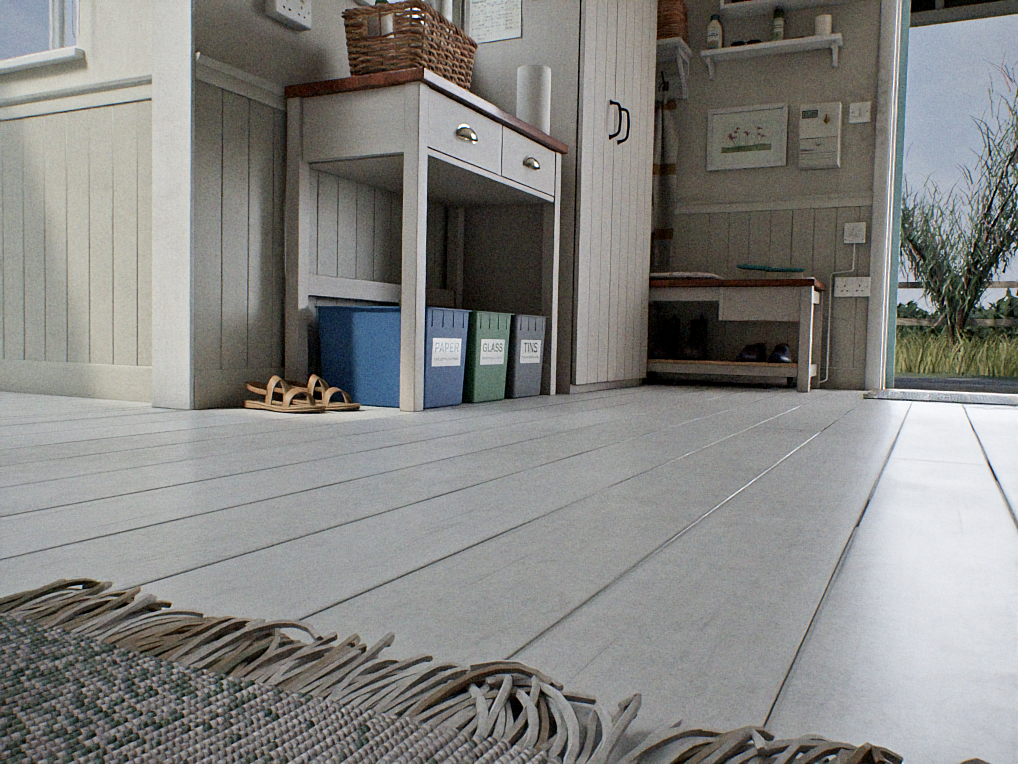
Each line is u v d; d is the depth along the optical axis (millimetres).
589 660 517
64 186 2403
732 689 479
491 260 3137
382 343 2282
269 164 2293
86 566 696
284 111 2336
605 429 1858
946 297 9276
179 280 2078
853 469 1341
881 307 3673
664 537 846
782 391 3509
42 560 711
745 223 3924
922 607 637
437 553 764
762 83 3877
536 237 3053
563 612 606
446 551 771
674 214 3983
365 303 2704
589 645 542
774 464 1378
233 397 2205
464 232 3183
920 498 1097
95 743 383
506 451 1461
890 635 574
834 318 3768
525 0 3040
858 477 1260
